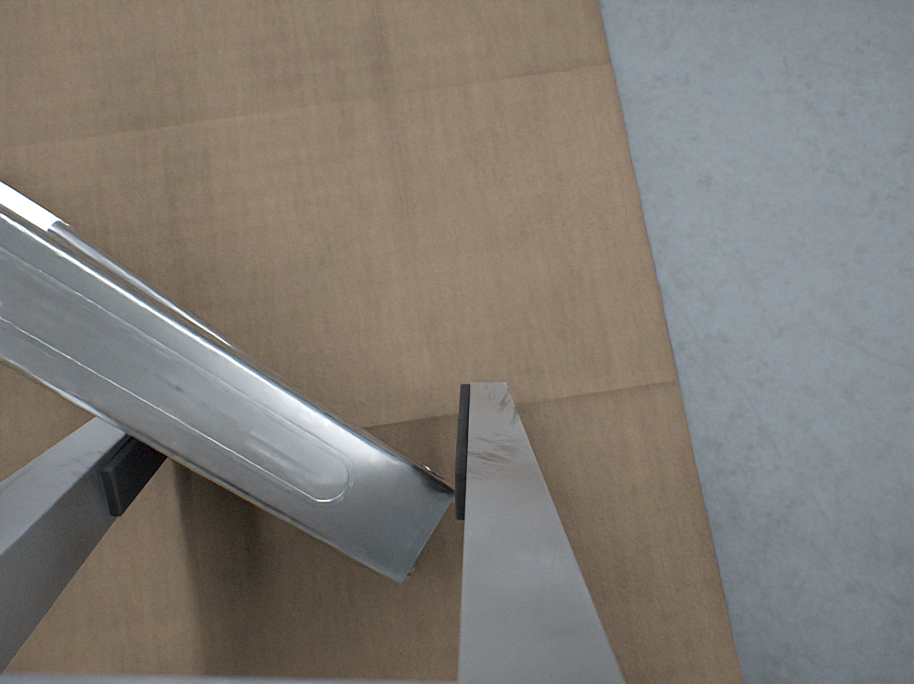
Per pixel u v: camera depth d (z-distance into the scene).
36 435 0.152
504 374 0.154
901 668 0.147
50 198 0.161
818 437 0.155
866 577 0.150
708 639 0.144
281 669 0.143
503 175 0.162
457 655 0.144
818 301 0.160
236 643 0.144
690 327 0.159
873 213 0.164
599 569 0.147
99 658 0.144
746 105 0.169
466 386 0.140
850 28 0.172
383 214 0.160
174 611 0.145
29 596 0.097
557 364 0.154
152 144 0.163
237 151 0.163
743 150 0.167
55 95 0.165
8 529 0.097
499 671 0.071
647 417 0.152
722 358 0.158
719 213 0.164
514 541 0.091
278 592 0.146
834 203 0.164
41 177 0.162
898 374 0.157
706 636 0.145
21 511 0.101
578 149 0.163
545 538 0.092
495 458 0.112
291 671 0.143
